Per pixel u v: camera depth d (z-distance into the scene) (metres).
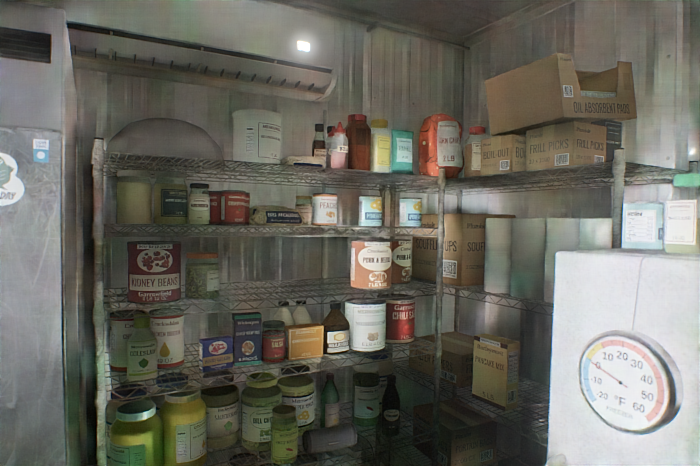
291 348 1.601
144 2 1.556
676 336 0.831
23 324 0.909
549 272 1.540
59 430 0.945
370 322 1.719
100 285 1.254
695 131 1.560
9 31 0.874
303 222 1.696
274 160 1.524
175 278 1.405
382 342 1.754
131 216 1.327
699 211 1.552
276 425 1.567
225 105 1.927
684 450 0.816
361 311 1.718
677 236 0.943
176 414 1.490
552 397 1.064
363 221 1.726
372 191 2.305
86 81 1.692
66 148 1.053
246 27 1.728
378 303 1.732
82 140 1.694
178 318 1.501
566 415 1.031
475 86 2.487
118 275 1.771
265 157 1.499
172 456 1.492
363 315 1.717
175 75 1.744
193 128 1.470
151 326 1.483
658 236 1.091
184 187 1.409
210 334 1.949
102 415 1.266
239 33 1.716
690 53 1.567
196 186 1.425
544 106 1.494
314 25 1.860
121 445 1.339
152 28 1.573
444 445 2.038
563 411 1.038
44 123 0.913
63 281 0.997
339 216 2.218
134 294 1.359
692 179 0.924
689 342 0.812
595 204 1.886
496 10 2.199
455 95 2.537
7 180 0.887
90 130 1.706
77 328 1.627
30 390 0.918
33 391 0.921
